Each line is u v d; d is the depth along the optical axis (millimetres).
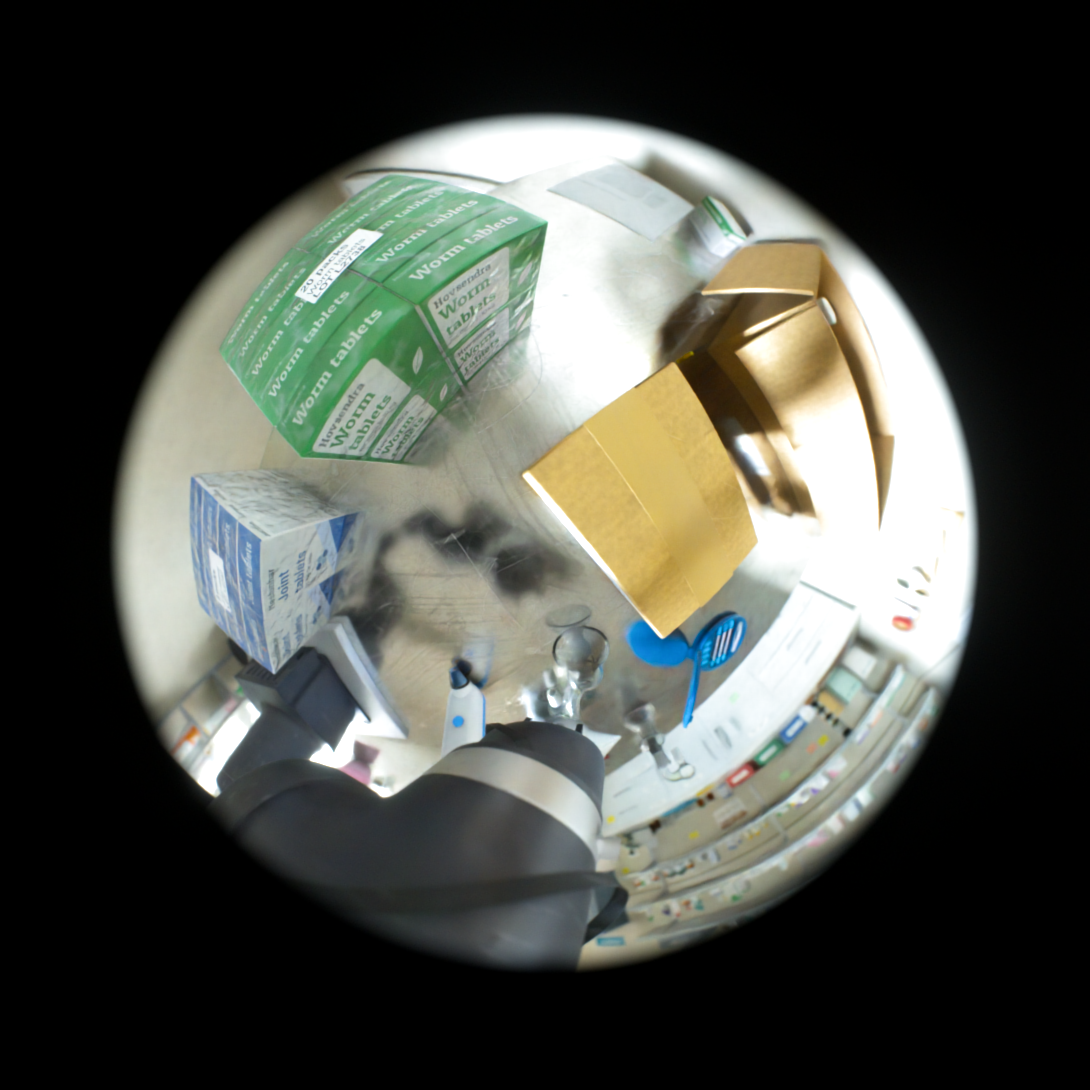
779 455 208
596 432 116
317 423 66
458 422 167
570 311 149
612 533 133
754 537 151
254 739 77
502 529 195
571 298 145
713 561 149
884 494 115
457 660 225
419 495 178
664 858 619
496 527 194
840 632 568
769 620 293
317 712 147
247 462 584
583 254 128
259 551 83
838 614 615
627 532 134
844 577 537
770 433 194
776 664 808
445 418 165
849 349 88
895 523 209
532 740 92
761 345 103
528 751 69
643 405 115
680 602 155
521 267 76
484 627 218
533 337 154
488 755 64
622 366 169
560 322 152
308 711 137
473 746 72
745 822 501
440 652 220
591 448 119
